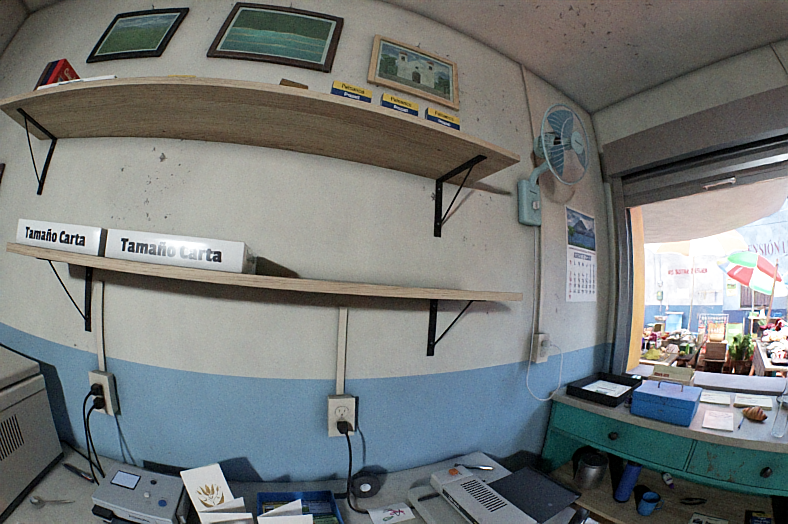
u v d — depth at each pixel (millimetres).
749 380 513
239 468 572
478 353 894
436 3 853
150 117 451
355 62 794
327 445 680
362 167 781
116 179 497
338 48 774
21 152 297
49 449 218
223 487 424
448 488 559
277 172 687
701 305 5030
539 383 1015
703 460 364
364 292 492
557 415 985
